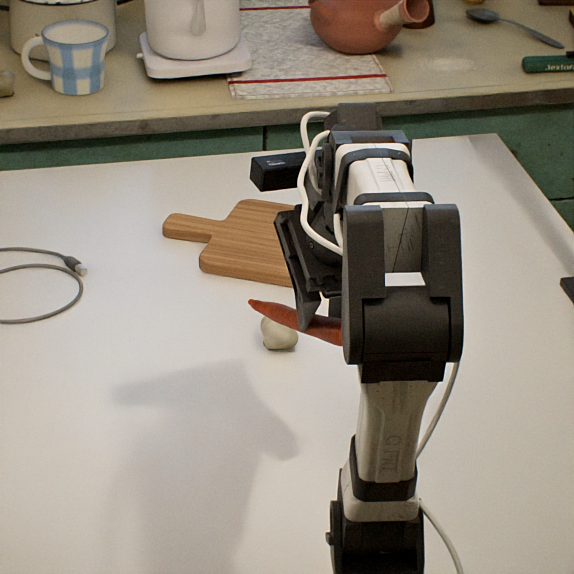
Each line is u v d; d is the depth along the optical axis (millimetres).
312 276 1652
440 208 1324
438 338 1312
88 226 2251
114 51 2663
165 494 1742
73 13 2576
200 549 1666
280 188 1681
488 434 1847
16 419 1856
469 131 2601
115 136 2457
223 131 2510
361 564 1529
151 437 1830
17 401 1886
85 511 1716
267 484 1760
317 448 1818
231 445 1820
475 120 2593
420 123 2575
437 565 1652
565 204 2705
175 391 1909
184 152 2514
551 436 1846
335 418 1868
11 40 2647
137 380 1928
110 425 1849
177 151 2510
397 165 1448
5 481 1757
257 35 2722
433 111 2545
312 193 1679
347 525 1481
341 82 2561
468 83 2576
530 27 2783
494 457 1810
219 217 2281
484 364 1971
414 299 1316
